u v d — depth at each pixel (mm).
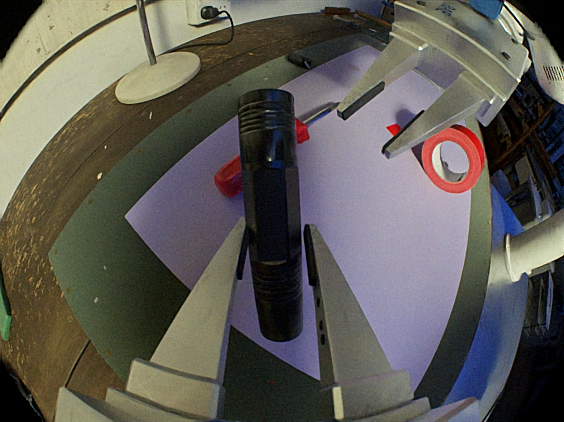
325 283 68
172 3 243
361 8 877
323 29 466
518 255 220
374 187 211
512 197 667
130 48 258
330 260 79
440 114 68
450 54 64
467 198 233
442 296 167
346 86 295
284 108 74
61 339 97
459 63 63
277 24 441
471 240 204
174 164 196
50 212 152
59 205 159
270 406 115
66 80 172
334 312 58
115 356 110
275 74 286
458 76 64
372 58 389
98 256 145
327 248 85
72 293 122
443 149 270
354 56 371
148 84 234
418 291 168
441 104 68
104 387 91
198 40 352
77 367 89
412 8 59
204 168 196
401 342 145
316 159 216
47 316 100
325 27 483
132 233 161
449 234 200
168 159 198
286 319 89
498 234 276
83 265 137
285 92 74
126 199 173
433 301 164
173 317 138
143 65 254
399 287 168
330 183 206
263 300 89
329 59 341
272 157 75
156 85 236
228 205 183
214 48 330
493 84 52
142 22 163
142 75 237
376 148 238
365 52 402
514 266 229
